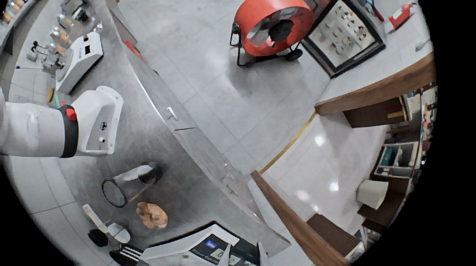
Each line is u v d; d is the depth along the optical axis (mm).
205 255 130
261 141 1083
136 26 1533
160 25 1497
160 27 1486
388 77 298
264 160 1032
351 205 650
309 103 1149
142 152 262
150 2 1677
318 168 948
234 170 816
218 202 225
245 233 191
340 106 784
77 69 288
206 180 242
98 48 334
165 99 650
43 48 329
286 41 1125
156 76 888
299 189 907
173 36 1429
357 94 573
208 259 122
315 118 1102
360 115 835
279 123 1117
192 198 230
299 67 1261
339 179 857
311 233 170
